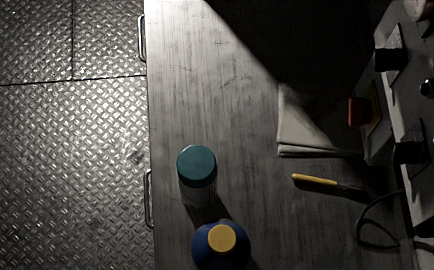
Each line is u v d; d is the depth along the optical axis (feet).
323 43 3.821
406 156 2.078
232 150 3.542
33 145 6.597
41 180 6.447
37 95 6.826
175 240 3.338
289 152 3.522
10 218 6.287
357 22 3.821
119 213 6.321
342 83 3.715
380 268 3.291
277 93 3.685
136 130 6.676
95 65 6.977
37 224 6.266
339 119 3.586
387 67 2.208
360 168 3.508
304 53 3.792
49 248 6.174
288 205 3.420
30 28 7.158
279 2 3.933
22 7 7.269
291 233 3.360
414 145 2.051
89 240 6.210
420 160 2.005
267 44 3.813
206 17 3.884
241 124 3.605
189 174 2.806
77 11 7.252
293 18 3.888
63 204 6.350
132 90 6.861
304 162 3.518
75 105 6.783
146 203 3.774
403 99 2.145
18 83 6.882
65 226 6.262
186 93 3.678
